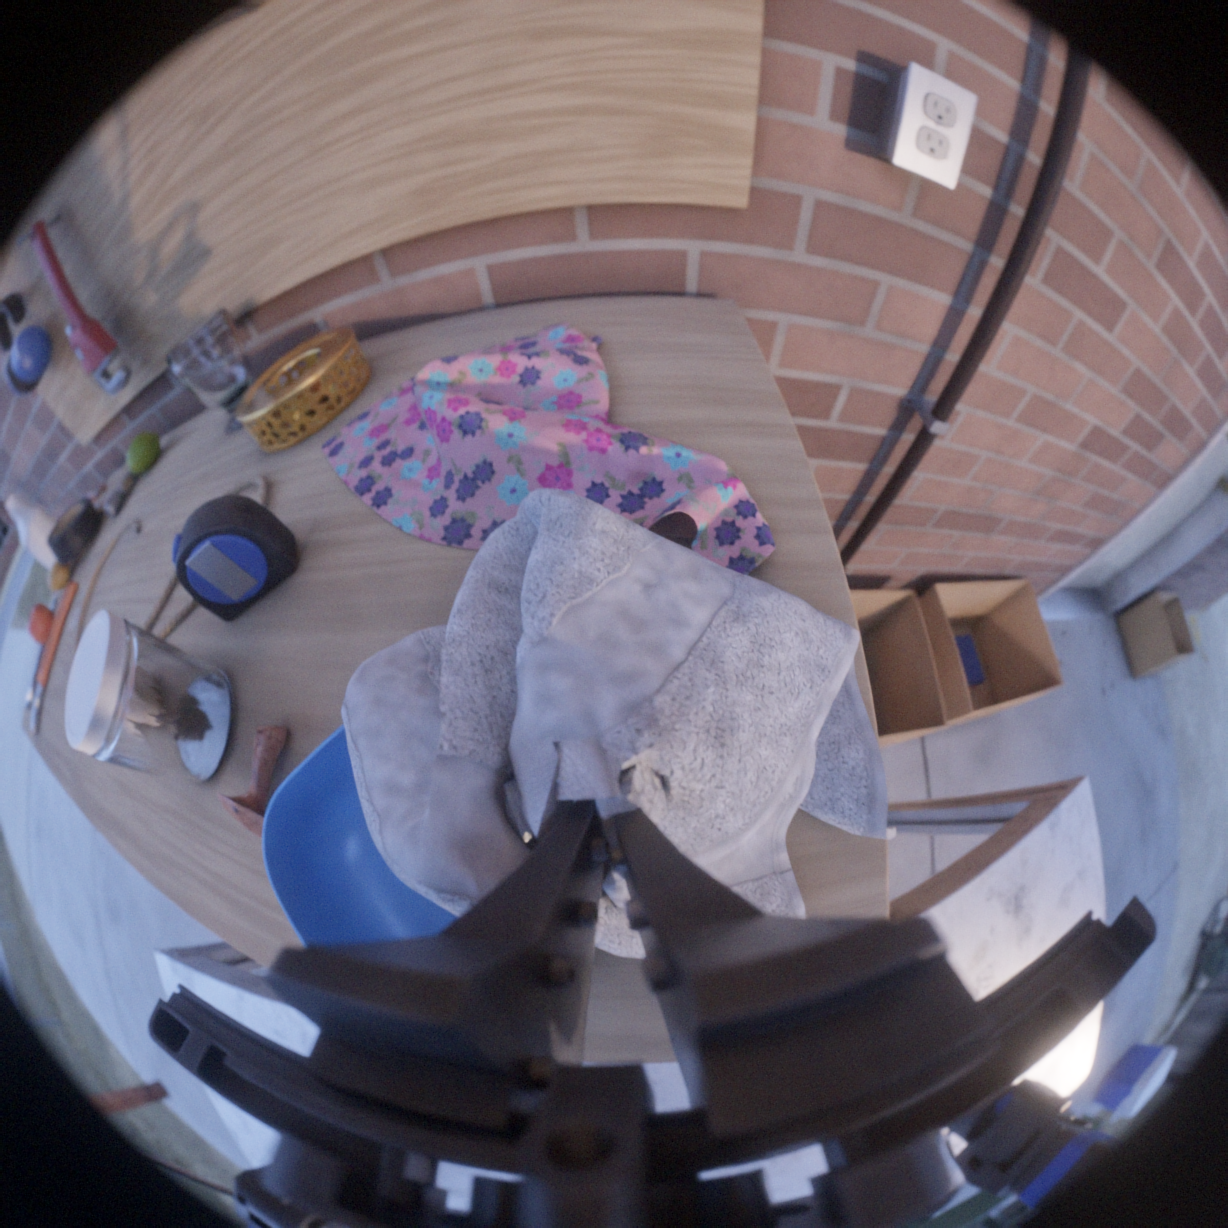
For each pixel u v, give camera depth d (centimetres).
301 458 24.9
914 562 80.6
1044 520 60.6
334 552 20.5
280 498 23.2
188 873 11.8
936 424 40.1
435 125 14.3
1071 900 15.8
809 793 13.5
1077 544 66.1
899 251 25.1
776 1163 9.6
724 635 12.6
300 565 20.3
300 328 31.1
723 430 23.4
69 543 21.1
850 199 21.5
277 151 10.3
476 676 10.3
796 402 46.5
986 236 19.2
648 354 27.4
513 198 22.6
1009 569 80.6
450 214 22.9
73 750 13.4
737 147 18.0
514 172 20.2
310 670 17.4
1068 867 17.3
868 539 73.7
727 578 14.7
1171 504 51.8
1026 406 37.8
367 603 19.0
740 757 10.4
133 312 15.1
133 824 12.2
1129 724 83.9
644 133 17.5
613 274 32.2
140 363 21.9
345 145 13.1
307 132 10.1
